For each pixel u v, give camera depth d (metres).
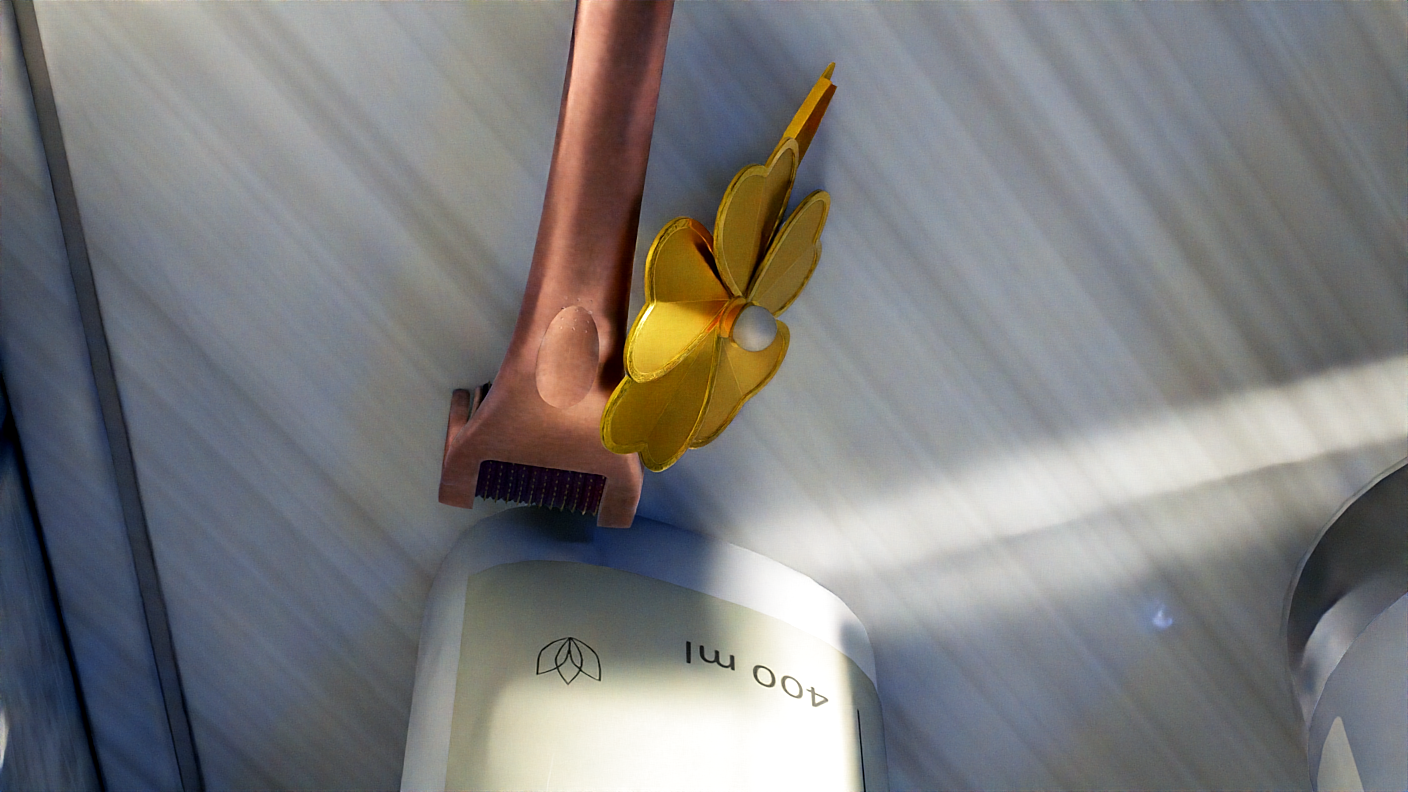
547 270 0.308
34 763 0.368
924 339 0.352
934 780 0.402
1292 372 0.356
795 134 0.323
